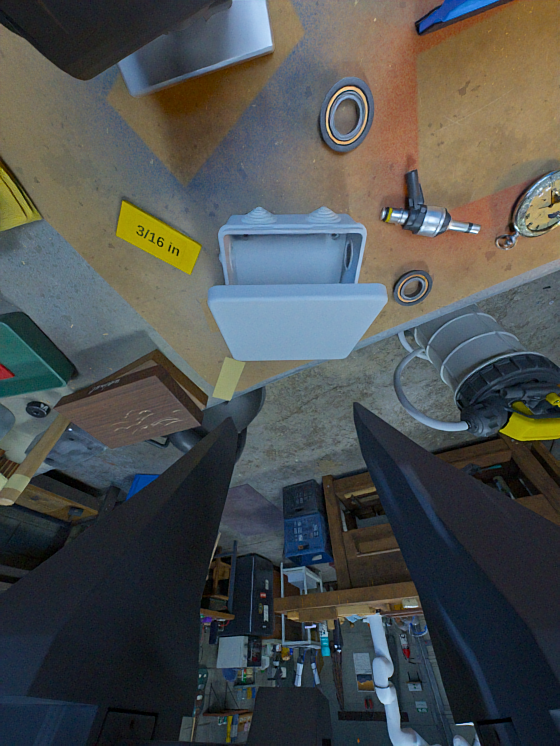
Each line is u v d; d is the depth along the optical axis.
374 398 1.714
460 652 0.054
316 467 2.280
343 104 0.171
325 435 1.972
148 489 0.073
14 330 0.247
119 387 0.282
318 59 0.158
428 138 0.183
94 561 0.053
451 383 0.933
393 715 1.655
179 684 0.069
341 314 0.164
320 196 0.204
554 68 0.163
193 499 0.078
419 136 0.182
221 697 3.199
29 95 0.166
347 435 1.979
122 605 0.053
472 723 0.057
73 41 0.072
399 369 1.042
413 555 0.069
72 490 2.138
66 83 0.163
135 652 0.056
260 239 0.221
